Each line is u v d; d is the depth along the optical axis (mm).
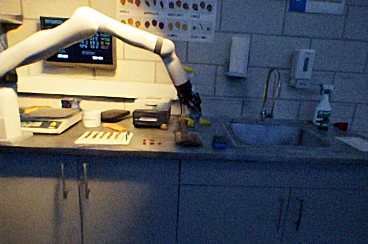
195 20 1554
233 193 1148
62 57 1504
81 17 863
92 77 1628
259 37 1606
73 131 1220
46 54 935
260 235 1217
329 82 1706
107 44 1495
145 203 1142
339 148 1194
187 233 1195
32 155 1056
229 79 1669
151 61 1618
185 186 1127
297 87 1600
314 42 1630
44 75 1610
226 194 1147
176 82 1086
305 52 1547
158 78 1647
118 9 1518
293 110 1748
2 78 977
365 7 1586
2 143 1012
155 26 1553
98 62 1520
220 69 1649
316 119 1642
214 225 1190
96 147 1035
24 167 1069
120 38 975
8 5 1494
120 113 1527
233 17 1566
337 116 1774
